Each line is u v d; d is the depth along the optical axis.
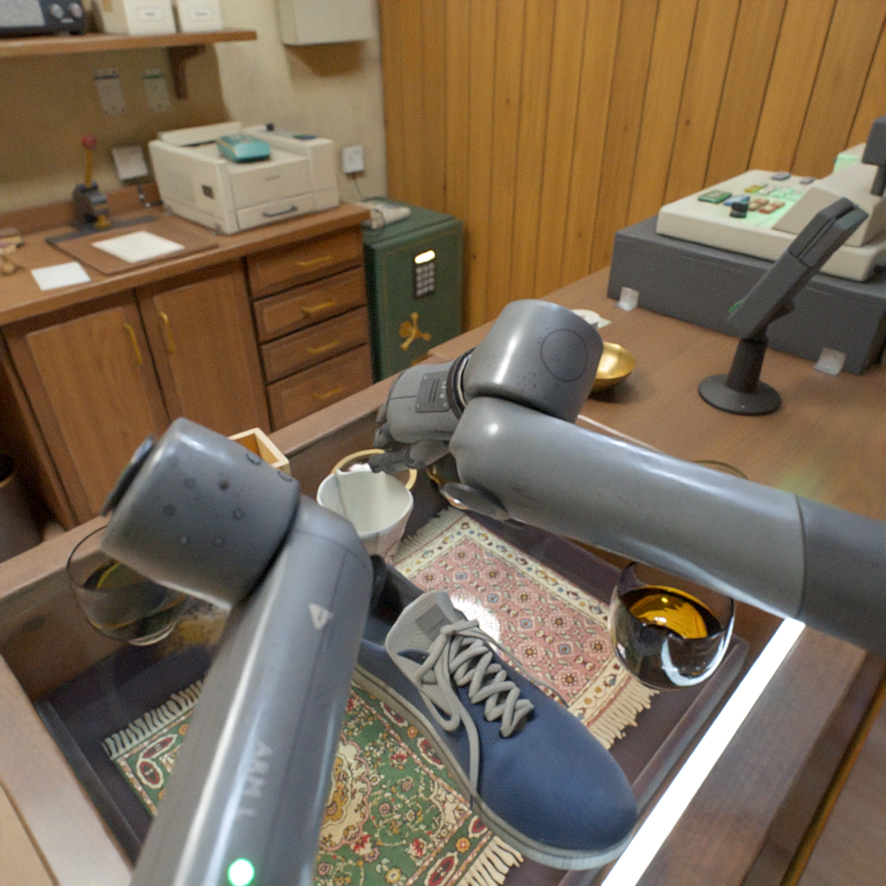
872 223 0.922
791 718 0.519
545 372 0.401
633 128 2.031
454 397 0.486
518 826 0.426
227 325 1.961
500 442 0.387
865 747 1.463
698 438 0.833
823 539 0.333
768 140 1.794
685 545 0.355
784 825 1.329
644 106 1.982
